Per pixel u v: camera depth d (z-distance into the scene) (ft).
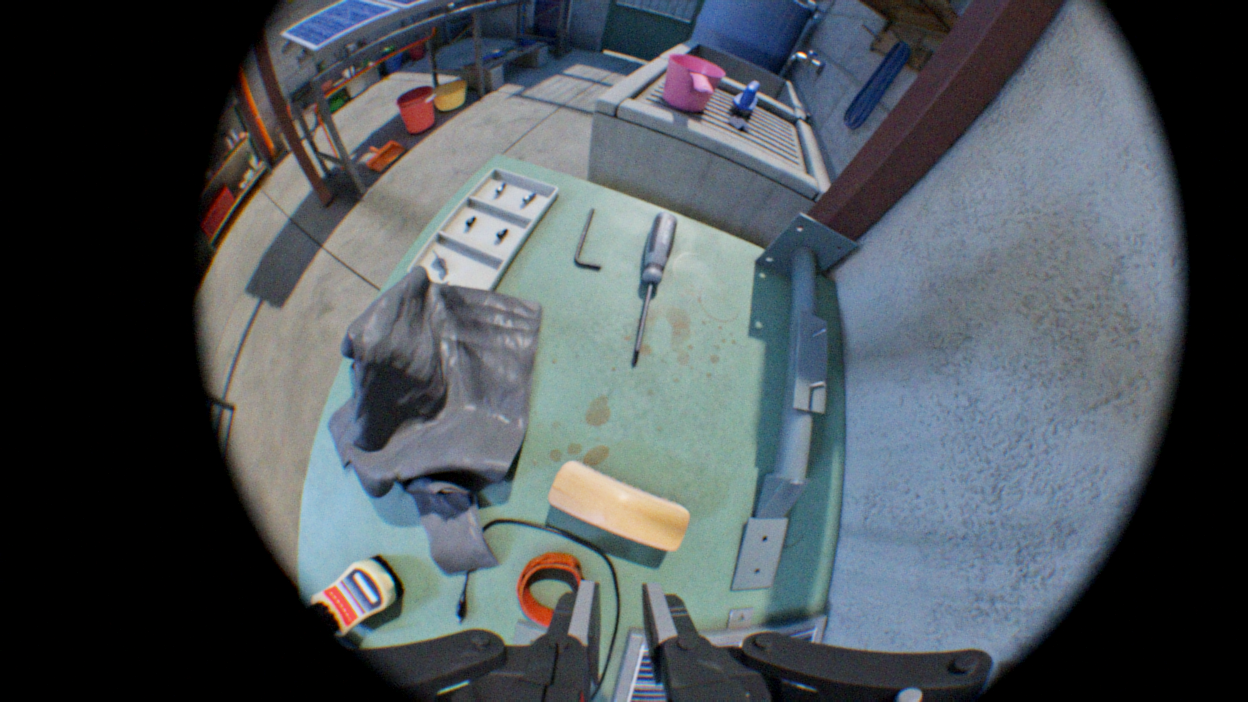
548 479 0.652
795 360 0.911
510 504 0.567
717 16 3.242
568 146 5.002
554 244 1.067
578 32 7.869
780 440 0.829
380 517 0.331
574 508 0.552
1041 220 0.431
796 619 0.532
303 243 1.862
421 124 3.777
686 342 1.045
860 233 1.322
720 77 1.678
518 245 0.966
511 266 0.954
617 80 7.355
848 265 1.490
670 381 0.947
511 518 0.545
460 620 0.255
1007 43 0.355
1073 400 0.232
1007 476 0.339
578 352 0.891
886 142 0.962
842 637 0.425
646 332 1.013
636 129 1.627
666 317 1.071
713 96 2.254
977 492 0.404
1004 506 0.297
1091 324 0.228
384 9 1.377
